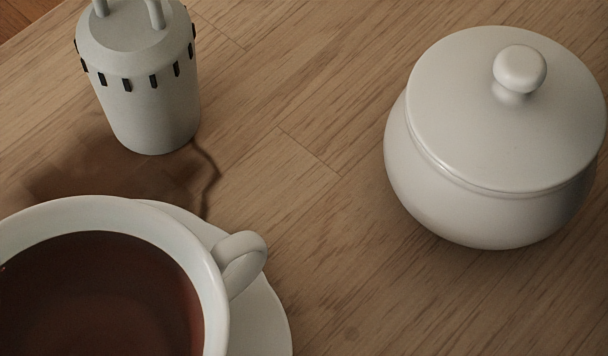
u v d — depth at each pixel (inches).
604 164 15.04
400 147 12.83
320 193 14.64
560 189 12.07
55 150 15.01
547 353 13.24
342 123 15.40
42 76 15.84
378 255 14.06
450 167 11.83
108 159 14.90
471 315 13.54
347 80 15.90
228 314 10.88
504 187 11.67
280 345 12.48
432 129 12.06
